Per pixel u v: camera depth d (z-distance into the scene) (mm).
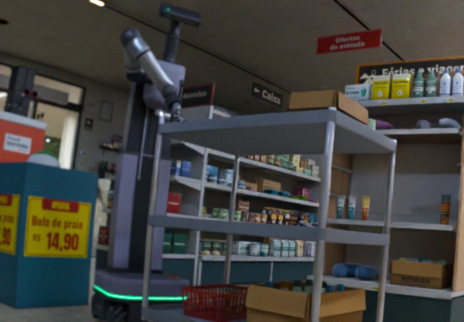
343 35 4768
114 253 2236
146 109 2328
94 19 5089
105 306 2073
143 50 1871
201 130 1737
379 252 3247
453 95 2862
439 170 3102
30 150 2832
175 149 4250
